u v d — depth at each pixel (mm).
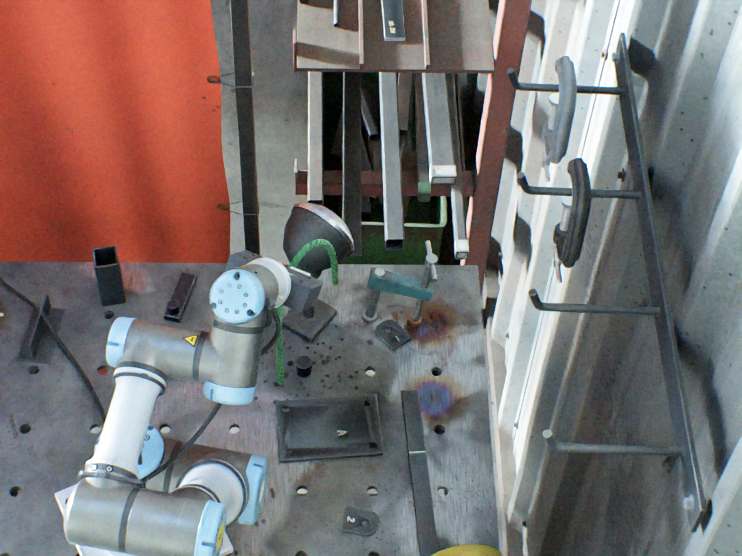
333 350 2194
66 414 2114
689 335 1567
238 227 3468
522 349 2832
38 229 2456
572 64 1815
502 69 2639
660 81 1799
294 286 1809
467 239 2810
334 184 2911
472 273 2289
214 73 2149
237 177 3561
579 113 2270
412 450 2089
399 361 2186
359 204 2875
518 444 3007
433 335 2216
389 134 2942
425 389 2158
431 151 2901
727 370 1498
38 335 2168
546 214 2495
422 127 2973
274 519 2024
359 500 2045
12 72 2145
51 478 2052
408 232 3299
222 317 1670
